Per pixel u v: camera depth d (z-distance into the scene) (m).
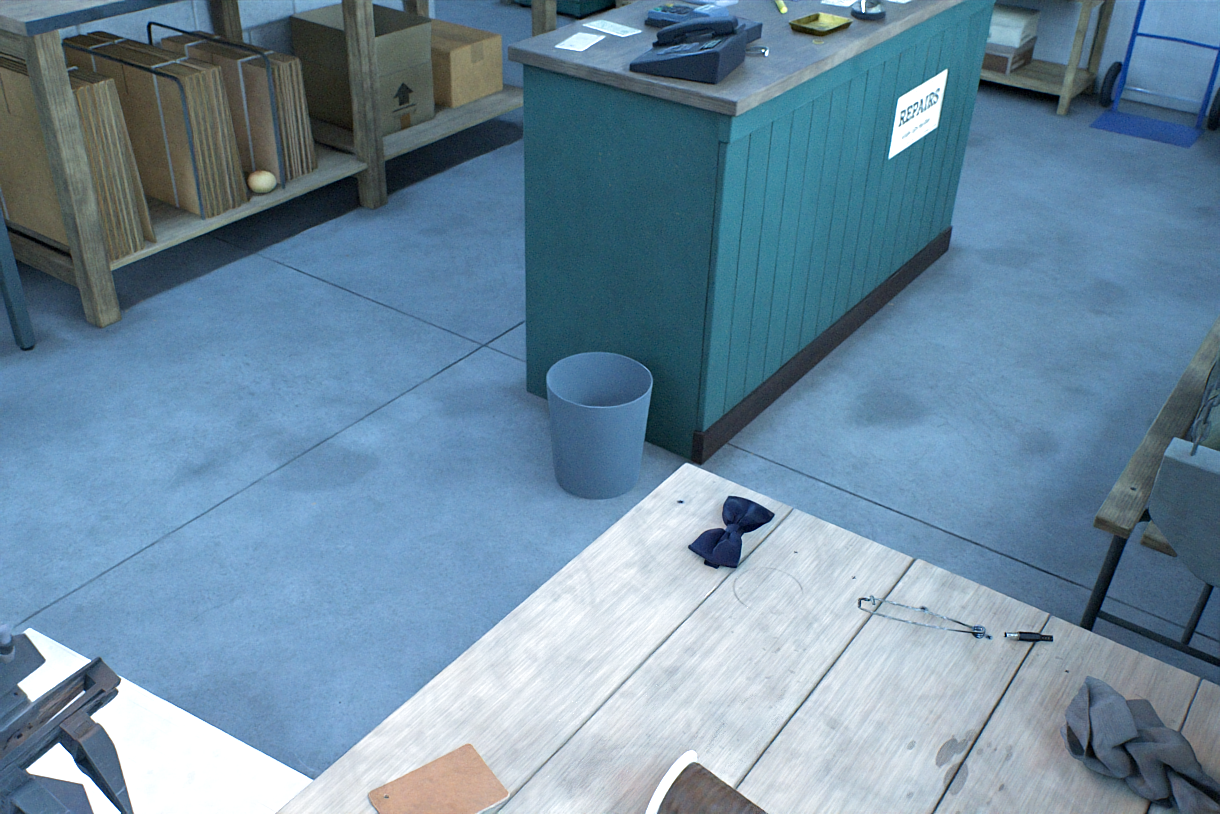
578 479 2.779
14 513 2.706
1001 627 1.222
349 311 3.547
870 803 1.032
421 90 4.367
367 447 2.960
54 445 2.933
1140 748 1.028
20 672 0.823
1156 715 1.110
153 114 3.603
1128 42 5.321
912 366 3.361
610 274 2.838
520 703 1.118
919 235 3.728
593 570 1.280
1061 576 2.616
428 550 2.634
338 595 2.504
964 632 1.204
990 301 3.708
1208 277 3.891
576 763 1.060
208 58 3.851
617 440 2.708
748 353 2.952
